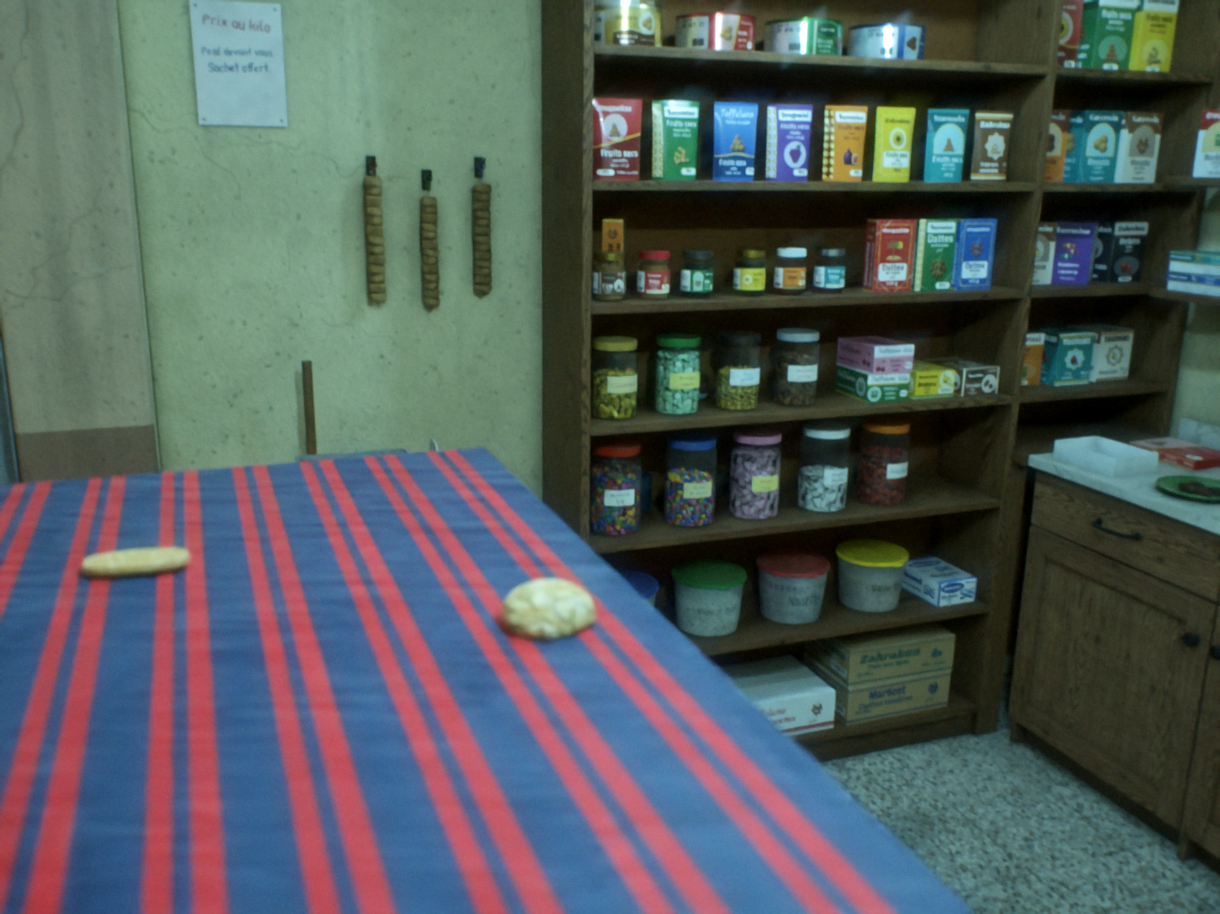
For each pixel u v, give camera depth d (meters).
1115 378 3.286
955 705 3.294
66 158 2.254
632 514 2.788
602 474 2.760
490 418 2.865
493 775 0.469
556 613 0.603
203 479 0.893
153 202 2.466
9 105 2.197
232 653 0.581
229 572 0.694
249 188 2.528
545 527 0.786
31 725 0.505
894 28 2.712
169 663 0.568
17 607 0.636
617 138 2.538
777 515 2.968
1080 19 2.955
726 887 0.398
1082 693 2.986
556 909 0.385
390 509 0.822
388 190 2.635
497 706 0.528
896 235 2.850
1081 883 2.643
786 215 3.002
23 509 0.812
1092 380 3.264
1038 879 2.657
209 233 2.522
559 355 2.731
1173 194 3.176
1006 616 3.242
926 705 3.259
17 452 2.367
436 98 2.621
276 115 2.503
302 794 0.453
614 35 2.483
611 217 2.789
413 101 2.605
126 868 0.405
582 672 0.564
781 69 2.763
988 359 3.130
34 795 0.450
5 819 0.434
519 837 0.426
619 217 2.794
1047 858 2.737
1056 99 3.211
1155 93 3.206
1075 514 2.948
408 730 0.505
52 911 0.381
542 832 0.429
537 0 2.646
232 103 2.466
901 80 3.022
